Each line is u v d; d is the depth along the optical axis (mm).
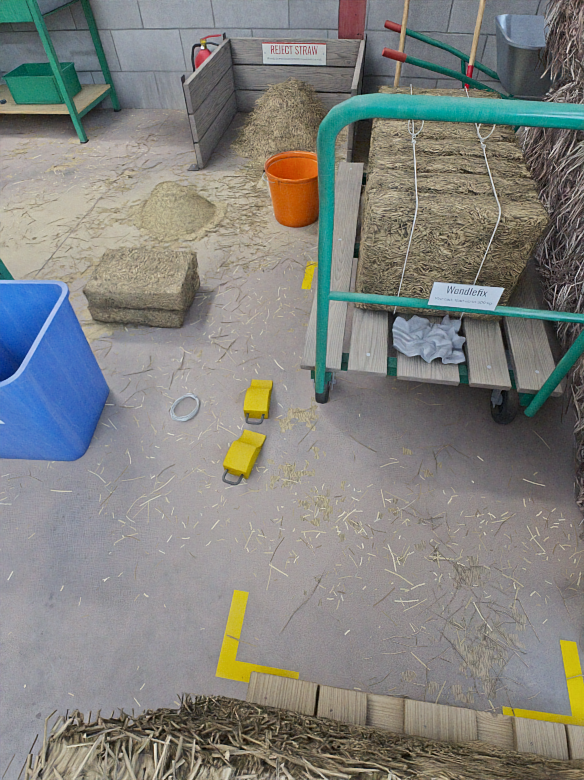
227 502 1273
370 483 1300
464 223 1051
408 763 314
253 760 281
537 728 817
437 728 824
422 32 2569
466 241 1088
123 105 3186
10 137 2949
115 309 1677
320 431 1417
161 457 1370
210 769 272
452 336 1208
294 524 1228
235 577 1143
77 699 979
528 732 814
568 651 1016
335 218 1653
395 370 1227
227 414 1466
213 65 2490
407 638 1045
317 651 1033
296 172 2160
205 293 1854
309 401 1492
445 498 1265
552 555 1156
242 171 2524
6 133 2996
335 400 1487
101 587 1132
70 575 1152
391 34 2602
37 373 1090
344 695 862
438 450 1363
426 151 1239
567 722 930
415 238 1104
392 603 1094
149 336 1702
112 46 2878
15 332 1374
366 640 1045
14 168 2647
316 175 2121
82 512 1262
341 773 263
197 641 1051
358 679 996
